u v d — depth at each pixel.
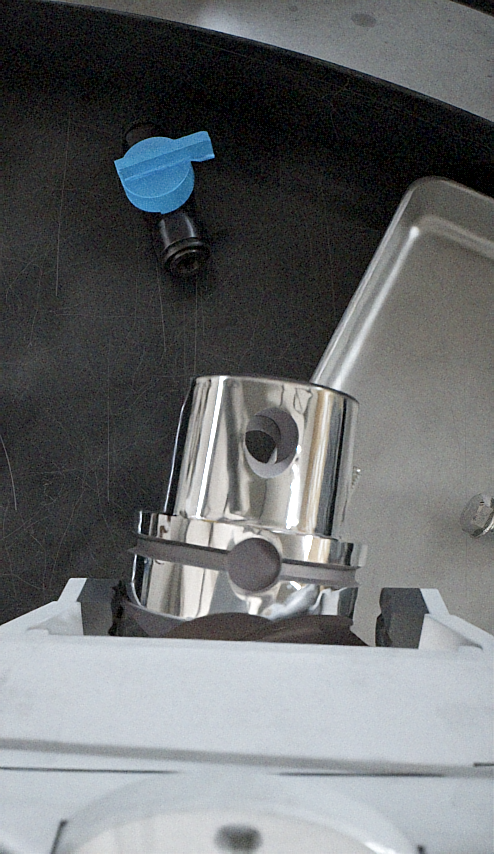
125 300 0.272
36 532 0.288
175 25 0.210
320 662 0.137
